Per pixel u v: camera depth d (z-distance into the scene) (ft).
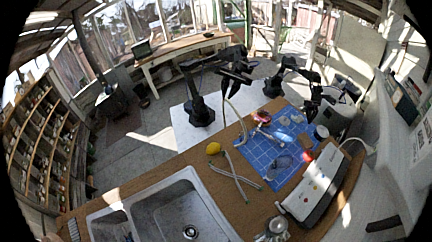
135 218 1.257
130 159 5.028
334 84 2.588
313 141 1.777
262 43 10.227
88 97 5.963
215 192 1.483
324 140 1.721
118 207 1.260
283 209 1.155
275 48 9.184
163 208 1.829
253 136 1.924
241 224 1.183
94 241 0.689
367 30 1.493
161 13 5.764
